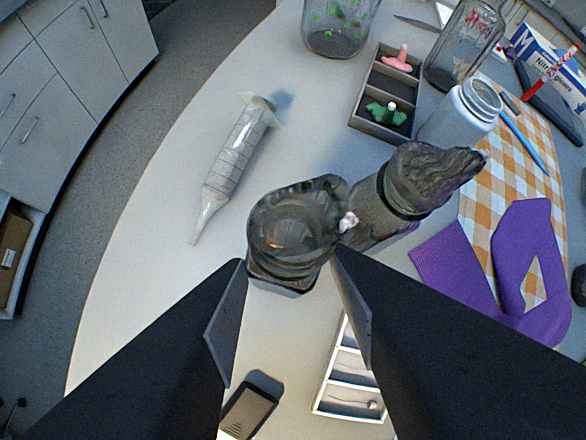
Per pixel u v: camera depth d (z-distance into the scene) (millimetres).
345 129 223
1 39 339
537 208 210
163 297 168
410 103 224
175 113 1214
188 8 1568
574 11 735
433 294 53
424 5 348
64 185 1014
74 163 1041
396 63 247
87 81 841
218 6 1583
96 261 954
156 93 1251
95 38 744
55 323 830
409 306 51
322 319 174
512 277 189
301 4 292
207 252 181
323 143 216
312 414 152
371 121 225
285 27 268
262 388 156
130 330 157
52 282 887
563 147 278
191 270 176
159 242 179
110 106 1079
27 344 756
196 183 196
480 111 150
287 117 222
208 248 182
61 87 708
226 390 153
